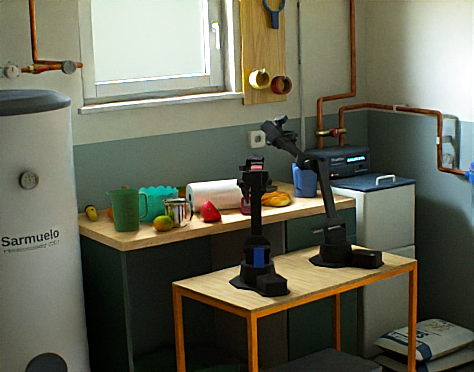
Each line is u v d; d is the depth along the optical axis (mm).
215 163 4574
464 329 4449
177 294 3621
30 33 3936
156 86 4396
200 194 4079
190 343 4657
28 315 3434
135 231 3823
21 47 3924
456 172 4493
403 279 4650
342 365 3917
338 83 4933
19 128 3299
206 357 4478
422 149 4780
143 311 4473
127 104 4209
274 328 4284
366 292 4522
